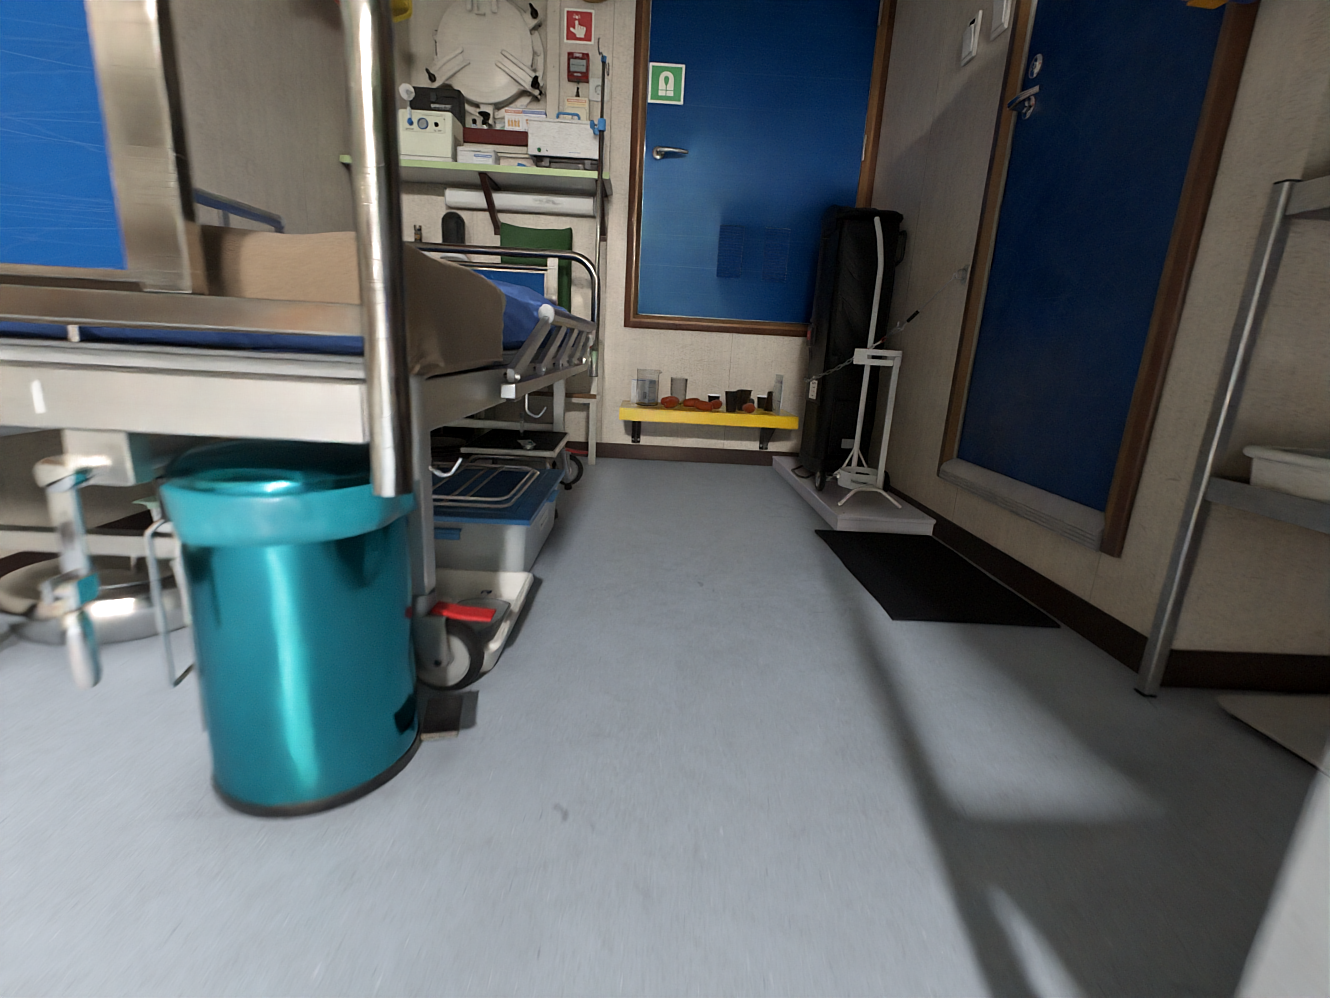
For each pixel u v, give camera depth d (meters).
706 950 0.572
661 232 2.734
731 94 2.605
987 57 1.785
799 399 2.916
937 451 1.973
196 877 0.618
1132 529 1.174
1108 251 1.285
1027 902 0.642
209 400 0.591
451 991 0.524
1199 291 1.055
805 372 2.886
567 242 2.601
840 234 2.214
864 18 2.543
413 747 0.804
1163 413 1.116
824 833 0.720
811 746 0.877
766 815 0.742
